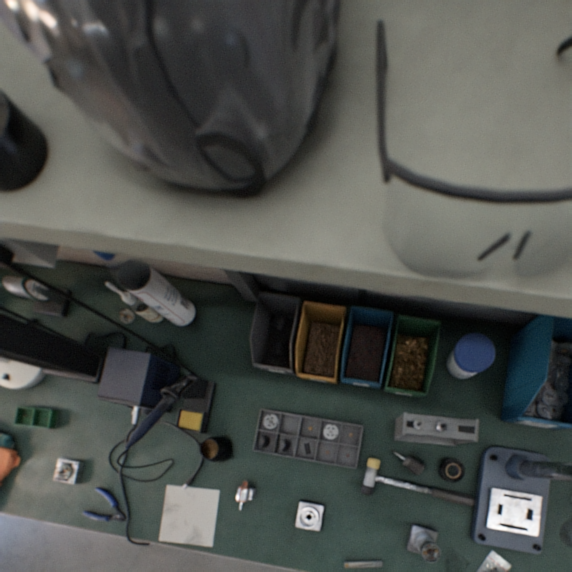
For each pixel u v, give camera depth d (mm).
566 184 146
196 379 531
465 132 150
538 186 146
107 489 571
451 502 544
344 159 151
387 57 155
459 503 523
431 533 526
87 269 610
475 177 148
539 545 506
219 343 586
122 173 155
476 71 152
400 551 541
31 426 572
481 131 150
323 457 557
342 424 545
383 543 543
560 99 149
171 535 559
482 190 97
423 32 155
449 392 561
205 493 563
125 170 156
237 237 150
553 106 149
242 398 575
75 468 565
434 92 152
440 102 152
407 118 152
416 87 153
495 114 150
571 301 144
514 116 150
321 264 148
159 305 503
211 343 587
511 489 523
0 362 572
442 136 150
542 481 522
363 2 158
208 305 594
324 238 148
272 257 150
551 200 96
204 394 562
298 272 158
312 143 153
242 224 150
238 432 570
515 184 147
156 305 501
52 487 576
